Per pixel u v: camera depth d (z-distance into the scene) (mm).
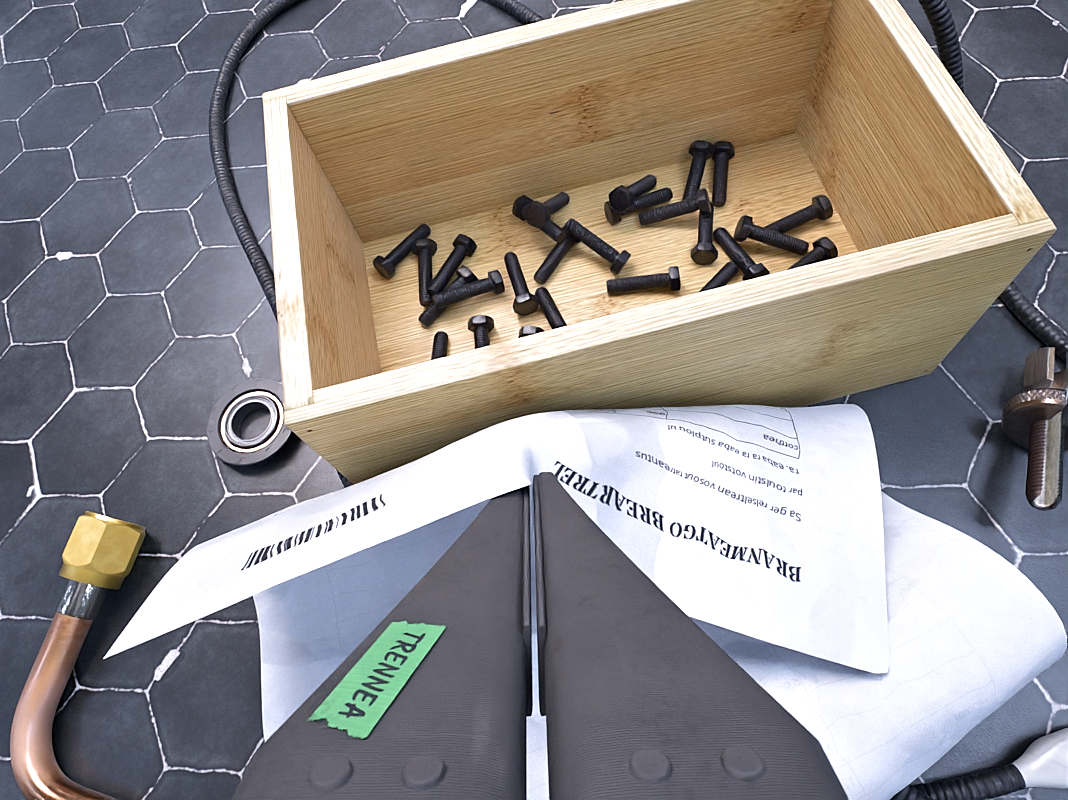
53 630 250
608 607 108
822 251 277
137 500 285
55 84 402
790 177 303
